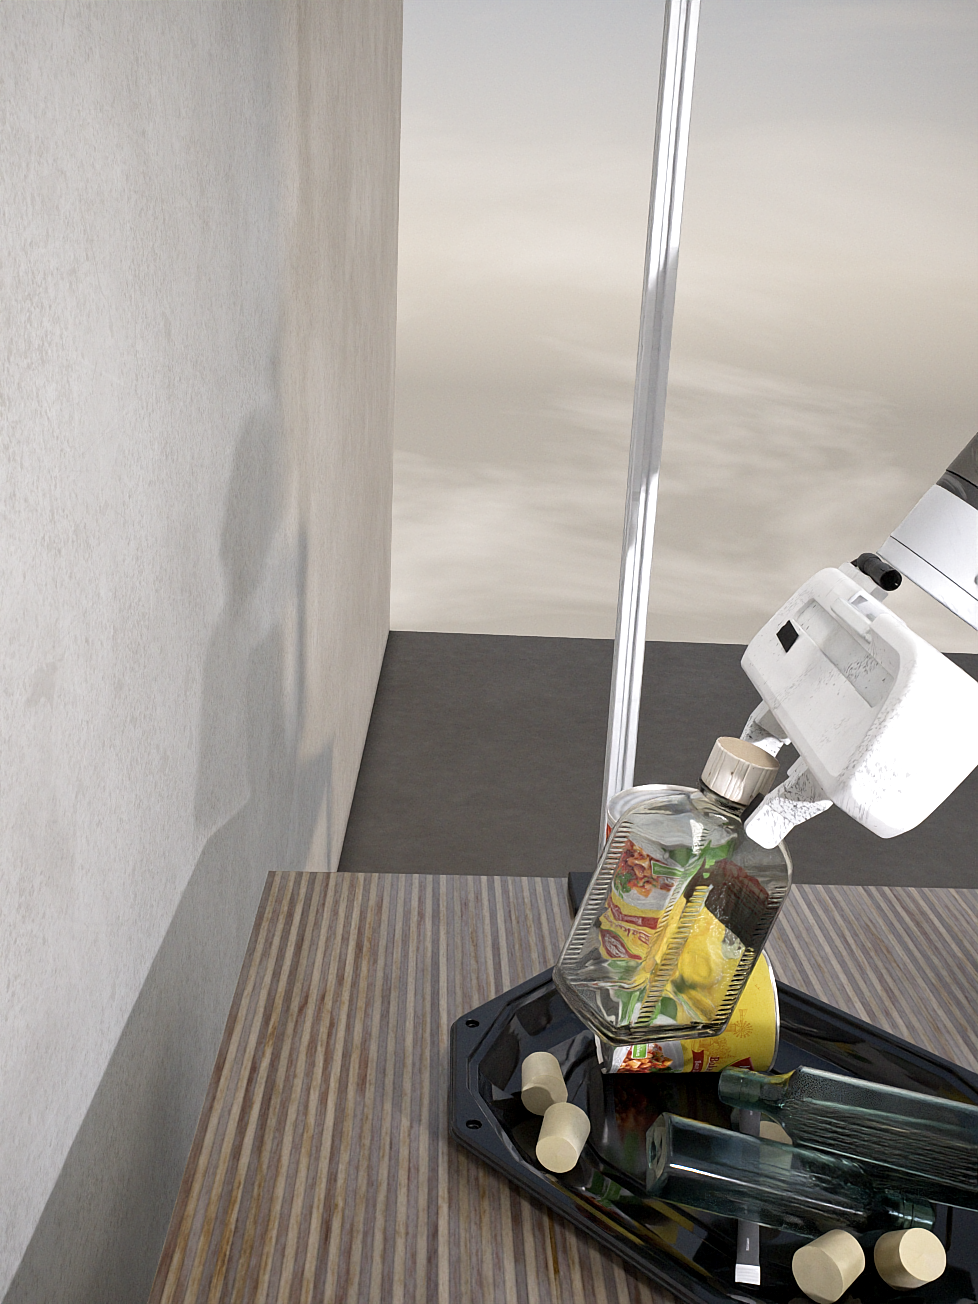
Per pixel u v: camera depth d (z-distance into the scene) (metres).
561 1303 0.626
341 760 2.562
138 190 0.844
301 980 0.888
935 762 0.523
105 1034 0.844
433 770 3.088
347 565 2.523
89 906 0.793
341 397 2.269
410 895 1.011
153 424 0.907
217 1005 1.259
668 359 0.877
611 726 0.959
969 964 0.948
